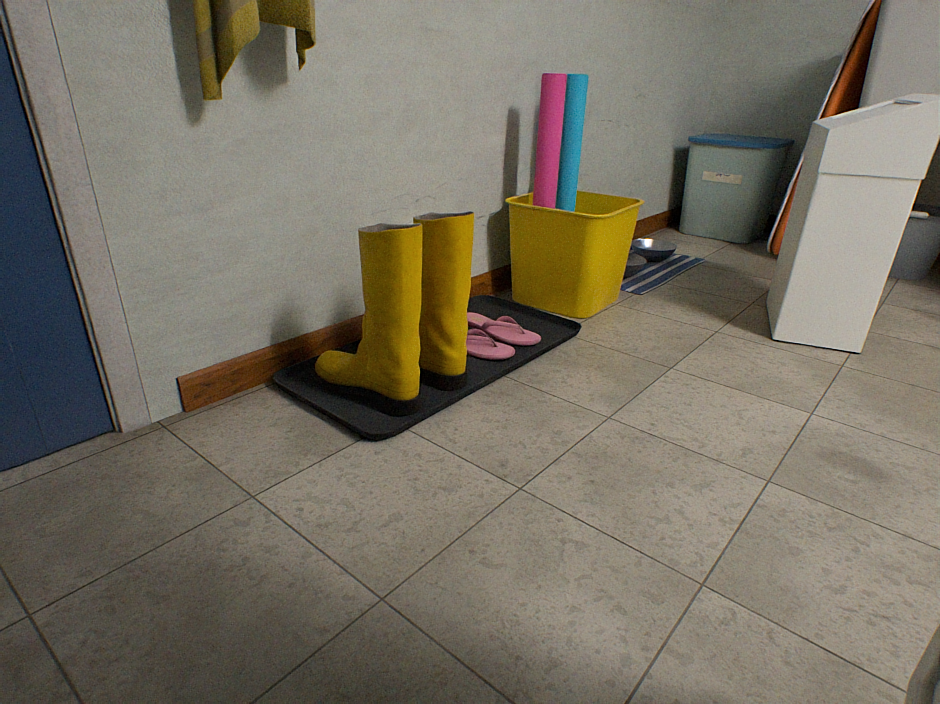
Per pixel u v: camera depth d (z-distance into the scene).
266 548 0.836
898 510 0.948
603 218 1.516
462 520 0.899
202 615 0.731
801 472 1.034
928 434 1.159
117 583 0.773
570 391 1.279
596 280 1.615
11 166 0.856
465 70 1.471
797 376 1.373
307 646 0.696
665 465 1.042
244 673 0.663
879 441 1.131
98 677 0.654
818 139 1.443
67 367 0.993
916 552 0.864
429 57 1.370
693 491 0.978
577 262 1.586
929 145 1.272
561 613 0.748
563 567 0.818
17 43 0.811
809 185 1.454
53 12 0.829
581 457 1.057
